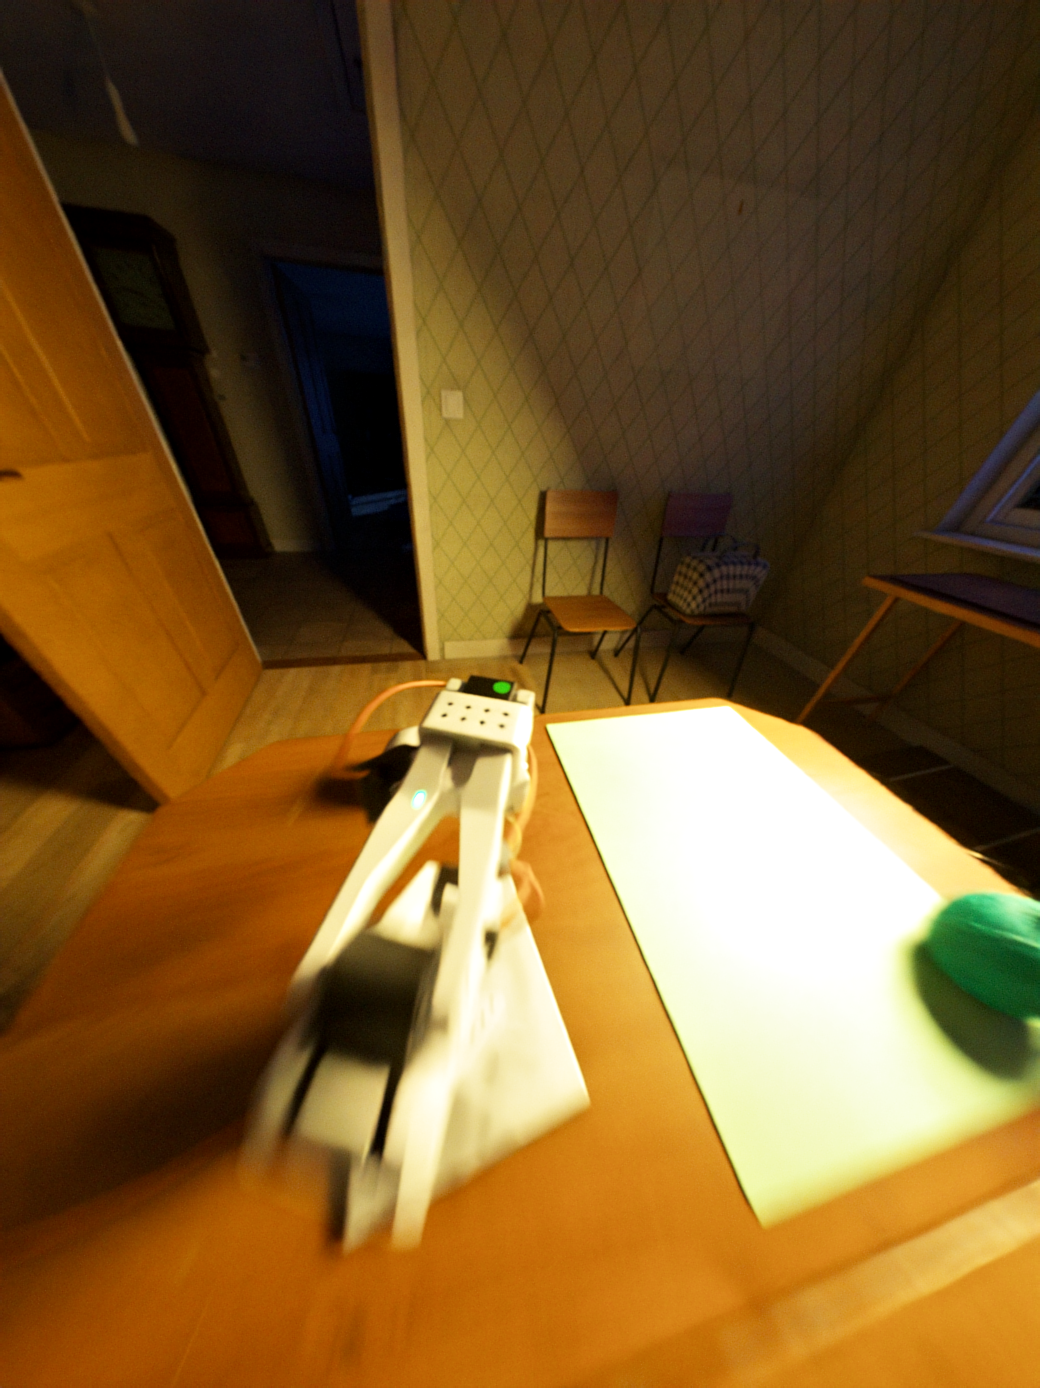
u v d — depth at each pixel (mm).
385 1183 88
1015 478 1409
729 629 2376
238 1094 238
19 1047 250
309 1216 203
